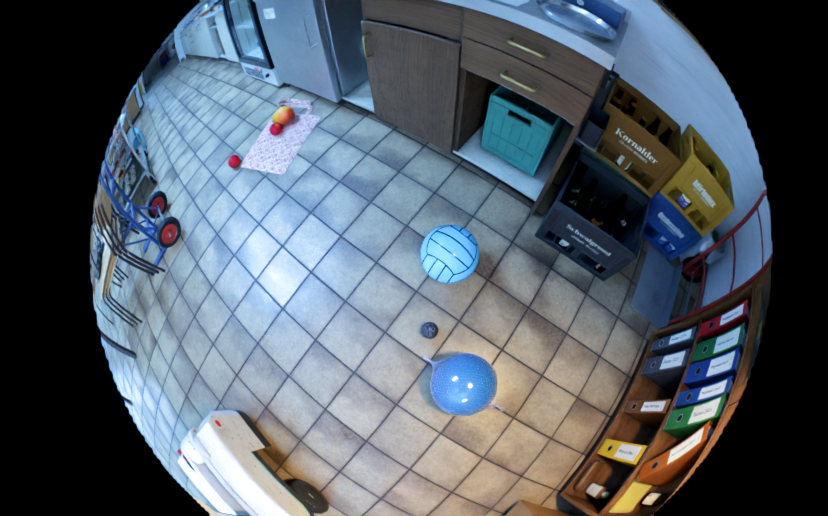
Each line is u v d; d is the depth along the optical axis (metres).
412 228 1.356
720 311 0.646
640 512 0.431
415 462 1.002
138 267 1.013
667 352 0.961
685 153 0.860
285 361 1.136
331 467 0.973
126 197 0.939
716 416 0.337
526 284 1.269
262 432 1.006
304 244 1.325
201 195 1.438
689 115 0.841
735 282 0.819
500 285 1.267
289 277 1.269
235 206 1.403
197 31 1.599
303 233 1.345
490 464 0.994
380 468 0.985
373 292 1.252
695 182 0.862
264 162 1.490
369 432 1.044
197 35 1.695
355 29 1.193
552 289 1.261
